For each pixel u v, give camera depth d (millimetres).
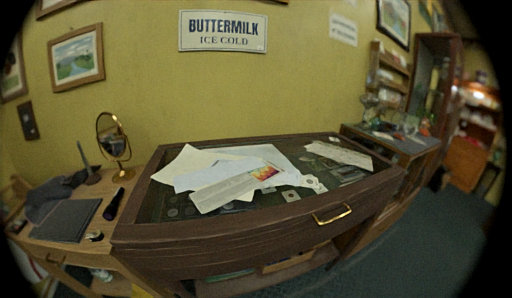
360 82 770
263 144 627
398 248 834
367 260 826
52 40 247
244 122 684
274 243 306
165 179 385
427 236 823
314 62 645
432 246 710
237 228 255
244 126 692
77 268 566
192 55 505
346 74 720
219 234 242
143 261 228
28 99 283
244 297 697
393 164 465
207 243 244
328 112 793
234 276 629
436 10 634
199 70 538
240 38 518
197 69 534
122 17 350
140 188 331
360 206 378
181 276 284
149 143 597
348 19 575
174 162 472
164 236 223
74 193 375
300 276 813
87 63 364
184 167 448
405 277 594
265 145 618
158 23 411
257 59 578
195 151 545
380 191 395
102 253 230
